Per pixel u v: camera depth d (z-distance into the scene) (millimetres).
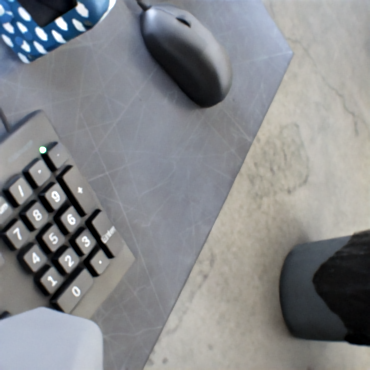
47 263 344
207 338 1944
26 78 368
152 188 444
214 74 473
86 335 116
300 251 2364
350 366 2733
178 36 452
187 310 1889
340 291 2083
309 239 2571
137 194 431
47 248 339
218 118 523
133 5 459
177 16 456
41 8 318
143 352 410
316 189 2690
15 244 320
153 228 438
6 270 319
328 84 2981
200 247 477
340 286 2094
